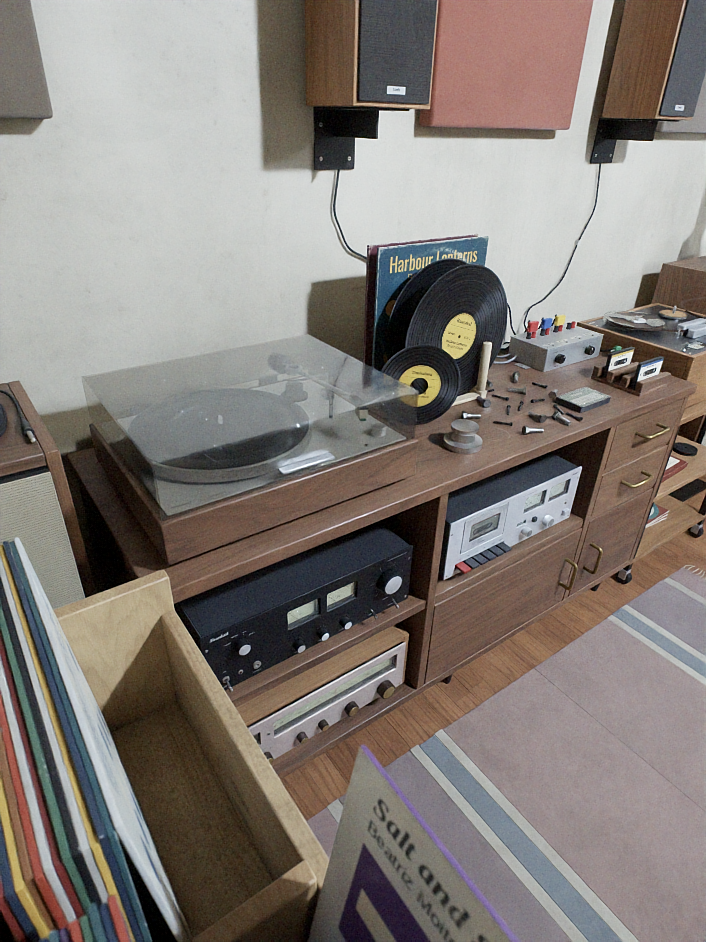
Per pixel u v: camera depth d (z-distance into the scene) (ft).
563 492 4.574
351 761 4.398
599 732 4.642
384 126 4.126
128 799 1.582
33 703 1.287
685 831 4.005
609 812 4.103
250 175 3.739
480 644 4.692
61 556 2.767
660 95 4.729
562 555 4.855
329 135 3.904
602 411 4.364
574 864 3.809
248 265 3.992
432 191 4.602
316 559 3.561
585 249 6.008
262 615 3.167
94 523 3.640
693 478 6.000
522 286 5.696
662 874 3.771
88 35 2.971
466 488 4.231
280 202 3.930
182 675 2.220
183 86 3.310
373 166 4.212
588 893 3.667
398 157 4.298
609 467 4.654
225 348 4.161
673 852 3.887
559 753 4.478
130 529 2.986
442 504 3.563
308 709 3.891
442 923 1.080
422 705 4.834
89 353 3.642
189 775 2.225
